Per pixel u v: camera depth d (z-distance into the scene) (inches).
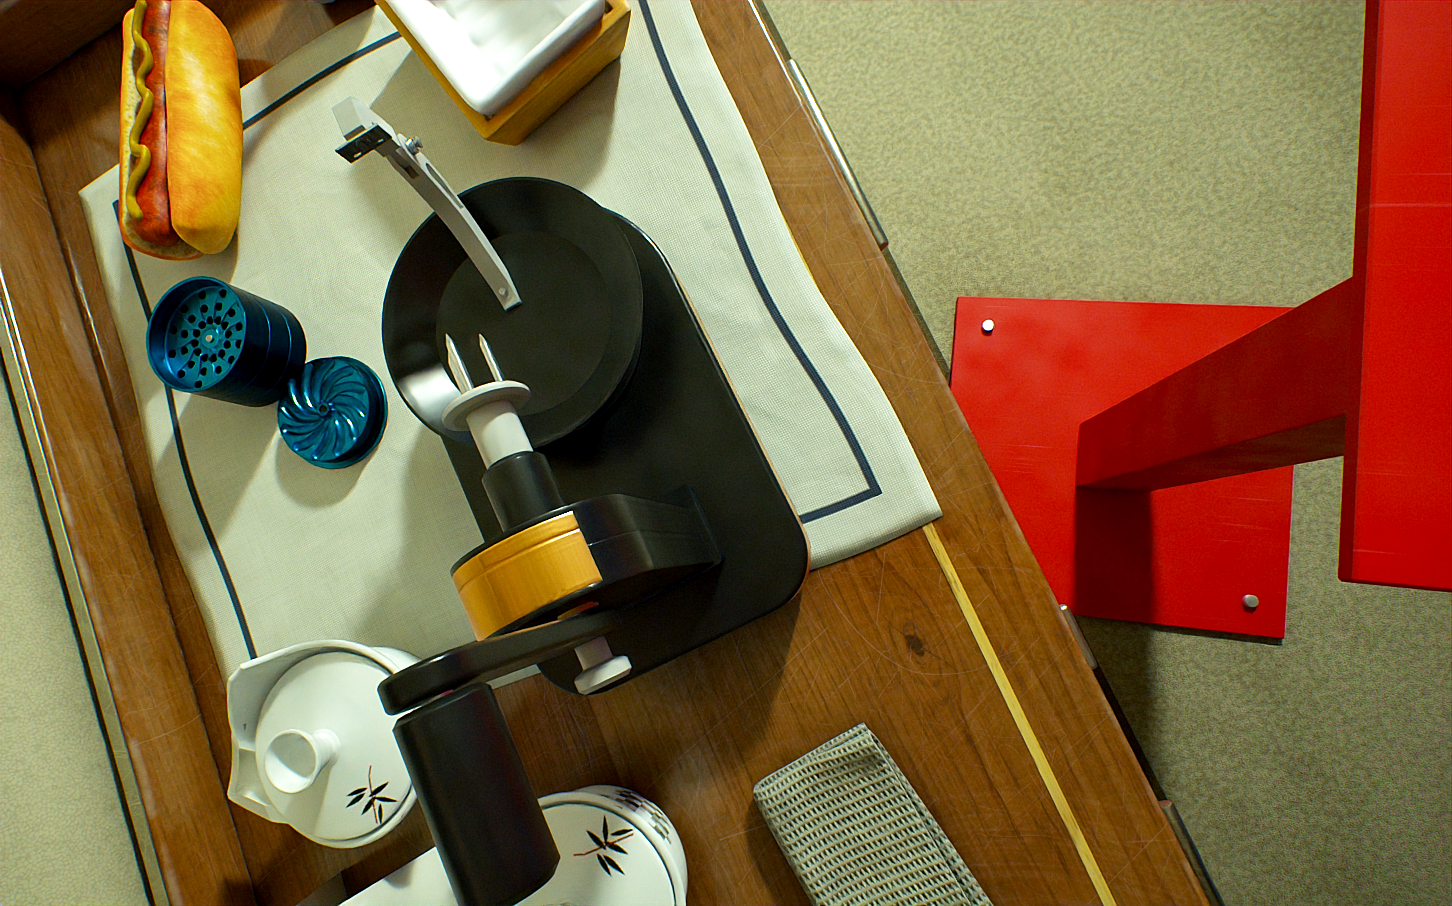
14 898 12.74
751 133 15.04
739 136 15.05
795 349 14.45
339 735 13.03
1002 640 13.28
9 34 17.84
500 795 5.41
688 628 12.91
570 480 13.59
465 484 14.02
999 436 46.02
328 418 16.04
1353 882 40.74
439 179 12.02
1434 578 11.84
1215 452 27.98
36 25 17.89
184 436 17.26
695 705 14.32
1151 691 43.56
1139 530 43.95
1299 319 22.61
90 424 17.05
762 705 14.06
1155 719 43.39
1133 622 44.05
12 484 15.71
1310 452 26.01
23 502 15.76
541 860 5.41
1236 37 45.51
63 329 17.48
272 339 15.76
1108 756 12.77
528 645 6.69
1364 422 12.23
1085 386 45.22
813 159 14.72
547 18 15.08
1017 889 12.90
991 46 48.56
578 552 8.20
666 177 15.31
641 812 12.89
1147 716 43.49
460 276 13.29
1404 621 41.24
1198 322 44.21
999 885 12.96
